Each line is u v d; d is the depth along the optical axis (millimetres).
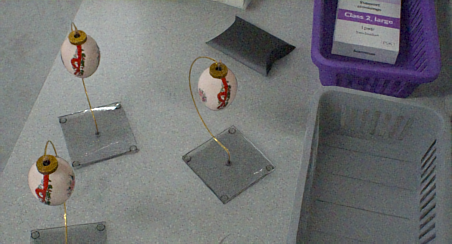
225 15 1024
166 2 1037
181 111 894
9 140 1984
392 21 986
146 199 802
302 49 983
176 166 836
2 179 811
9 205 788
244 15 1026
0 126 2016
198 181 822
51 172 635
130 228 775
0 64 2183
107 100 901
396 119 842
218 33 997
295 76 946
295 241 690
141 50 966
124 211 789
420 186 815
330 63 861
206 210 796
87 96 861
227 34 960
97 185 811
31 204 790
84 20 1002
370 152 861
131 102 900
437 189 759
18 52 2222
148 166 834
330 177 833
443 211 725
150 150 850
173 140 862
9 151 1957
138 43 975
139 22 1005
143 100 904
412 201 815
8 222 773
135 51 964
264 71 928
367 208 806
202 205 800
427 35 921
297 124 889
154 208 794
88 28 991
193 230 777
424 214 779
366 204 809
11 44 2245
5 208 785
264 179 829
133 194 805
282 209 802
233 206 801
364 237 779
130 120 880
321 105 834
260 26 1011
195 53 967
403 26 1022
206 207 799
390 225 792
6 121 2030
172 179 822
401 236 783
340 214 798
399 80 864
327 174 836
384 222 794
